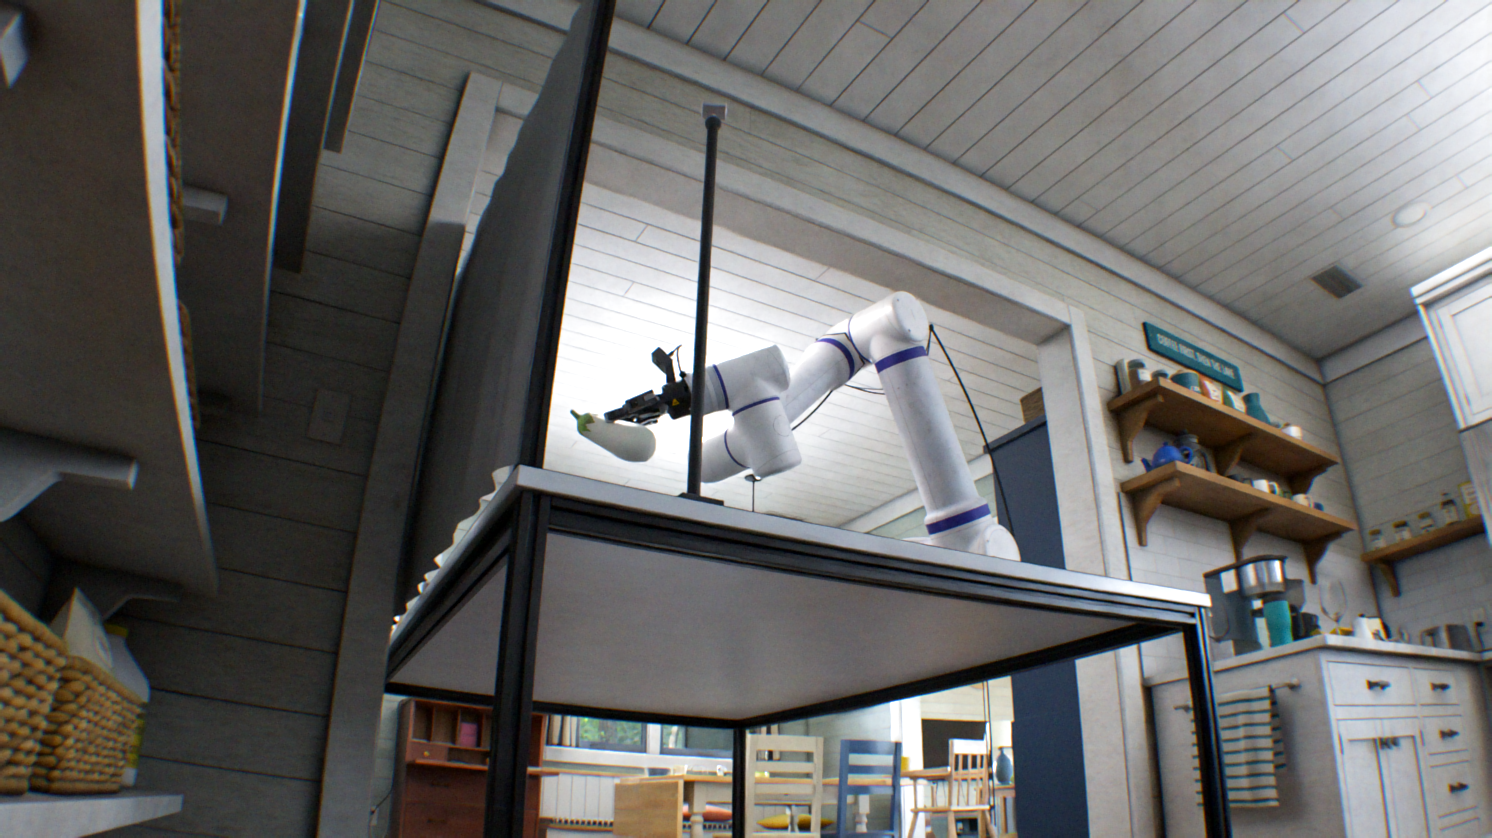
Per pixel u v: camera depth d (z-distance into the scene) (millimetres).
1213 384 3372
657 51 2555
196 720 1336
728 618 1557
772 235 2688
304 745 1422
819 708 2583
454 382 1645
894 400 2097
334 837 1370
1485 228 3275
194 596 1412
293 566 1532
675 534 1076
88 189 438
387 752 4938
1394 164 2974
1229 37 2513
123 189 442
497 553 1098
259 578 1489
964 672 2067
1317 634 2620
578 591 1400
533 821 4836
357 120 1953
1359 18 2377
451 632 1738
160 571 1241
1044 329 3170
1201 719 1479
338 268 1799
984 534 1999
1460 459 3603
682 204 2550
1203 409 3081
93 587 1222
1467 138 2798
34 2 316
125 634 1166
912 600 1443
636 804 4708
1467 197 3104
